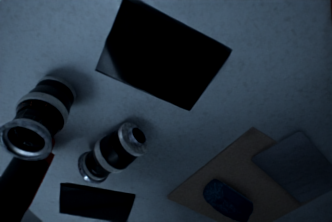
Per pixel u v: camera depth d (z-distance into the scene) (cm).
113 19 16.5
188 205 28.1
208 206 28.2
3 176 18.3
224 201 24.7
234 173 24.9
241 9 15.9
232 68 18.4
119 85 19.4
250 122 21.3
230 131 21.9
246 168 24.4
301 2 15.6
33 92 16.6
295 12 16.0
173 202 28.3
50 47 17.7
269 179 25.3
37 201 28.8
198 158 24.0
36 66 18.6
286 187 25.4
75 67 18.6
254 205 28.0
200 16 16.2
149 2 15.8
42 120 15.6
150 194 27.5
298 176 24.3
